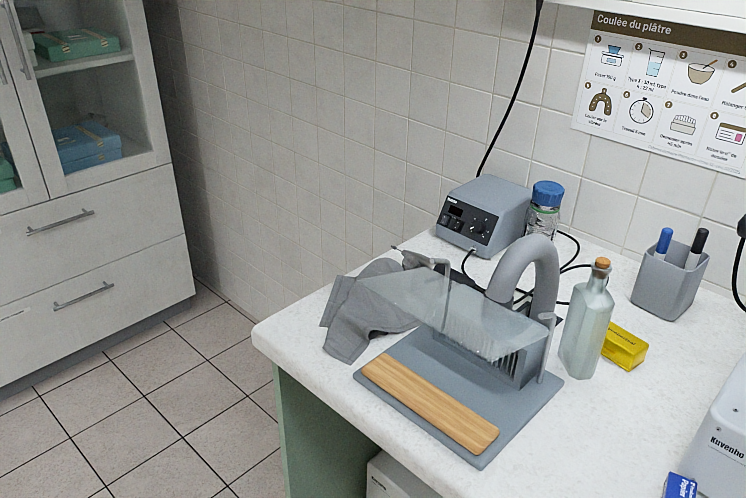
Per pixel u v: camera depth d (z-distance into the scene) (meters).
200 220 2.342
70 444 1.803
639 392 0.808
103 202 1.869
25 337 1.855
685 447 0.730
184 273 2.212
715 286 1.004
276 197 1.880
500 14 1.091
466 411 0.739
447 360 0.836
